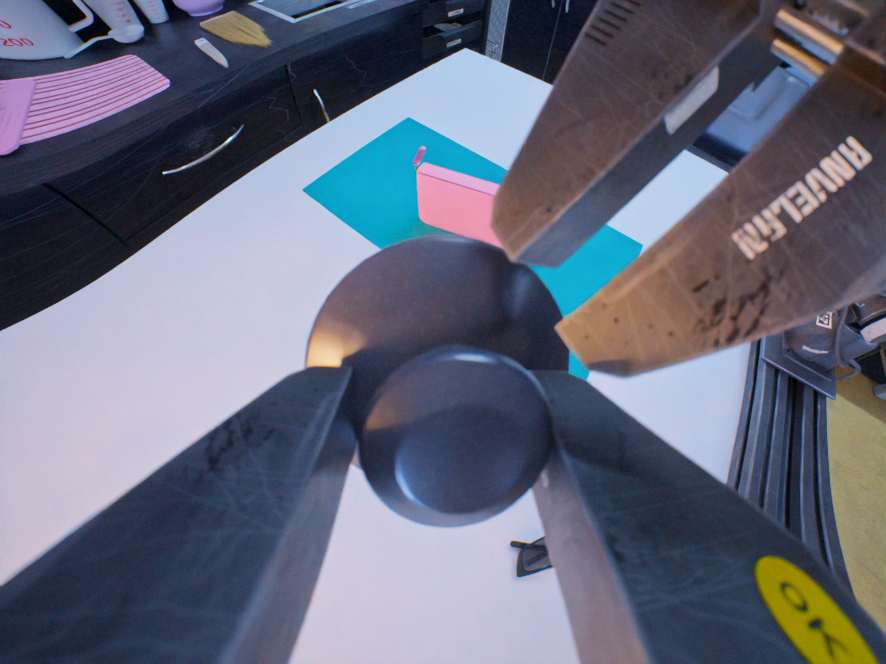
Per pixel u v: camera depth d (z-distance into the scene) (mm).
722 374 416
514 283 99
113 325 324
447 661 214
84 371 291
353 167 552
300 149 563
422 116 670
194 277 385
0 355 292
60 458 252
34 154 330
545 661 221
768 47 69
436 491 55
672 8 68
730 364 426
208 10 627
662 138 71
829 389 367
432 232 495
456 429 57
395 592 235
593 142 71
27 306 390
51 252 384
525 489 62
